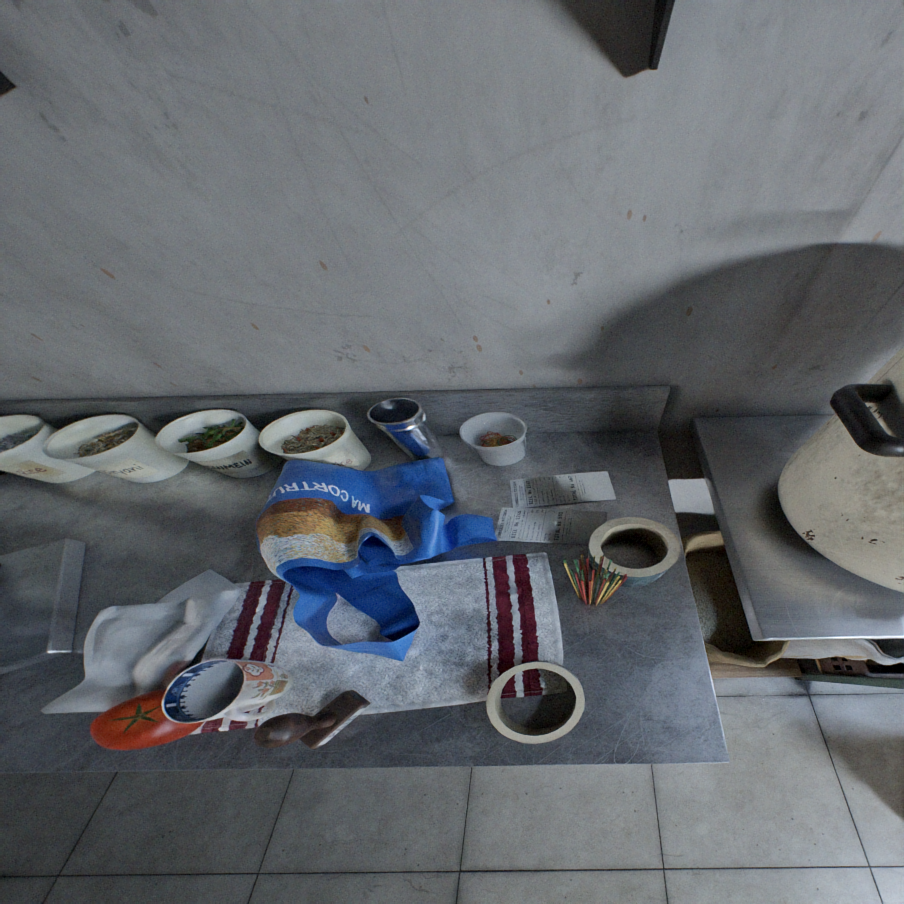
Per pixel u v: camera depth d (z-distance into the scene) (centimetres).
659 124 21.5
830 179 24.1
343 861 87.6
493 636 33.2
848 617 32.0
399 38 18.4
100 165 22.8
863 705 104.4
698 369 39.8
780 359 38.6
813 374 40.7
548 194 24.6
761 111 21.0
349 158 22.7
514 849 88.2
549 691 30.5
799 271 29.8
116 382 40.2
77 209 25.0
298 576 35.6
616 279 30.2
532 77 19.7
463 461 46.3
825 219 26.3
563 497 42.4
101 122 21.0
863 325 34.8
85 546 40.0
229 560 38.7
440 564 37.5
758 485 40.7
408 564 38.0
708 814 91.3
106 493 44.3
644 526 34.9
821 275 30.2
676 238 27.3
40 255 27.8
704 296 31.8
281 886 85.3
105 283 29.9
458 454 47.0
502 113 21.0
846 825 89.6
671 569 37.1
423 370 39.3
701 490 68.4
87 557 39.2
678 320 34.0
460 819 91.6
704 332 35.3
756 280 30.5
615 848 88.0
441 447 47.8
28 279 29.5
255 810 93.4
